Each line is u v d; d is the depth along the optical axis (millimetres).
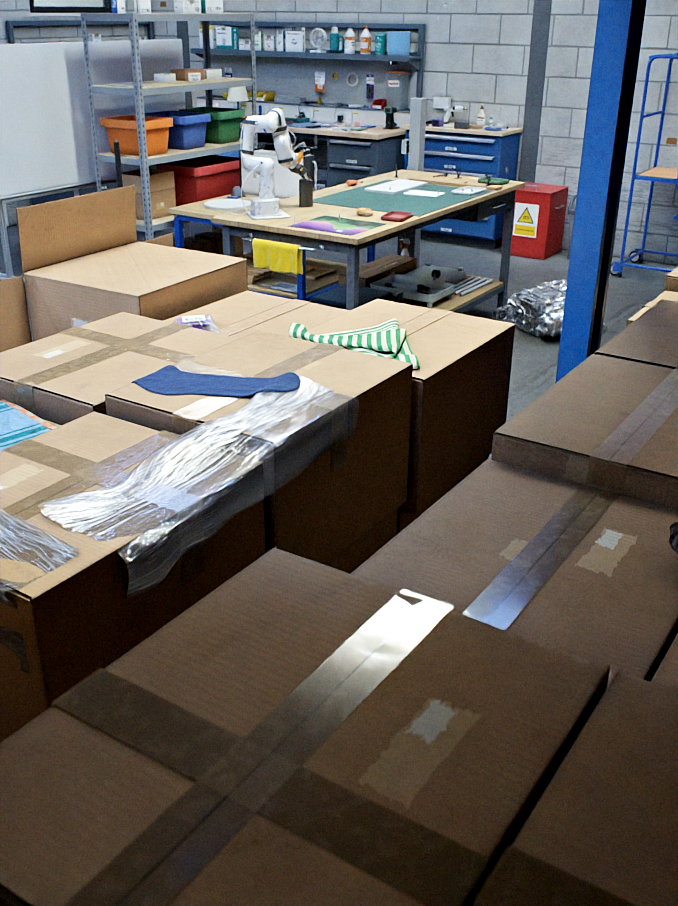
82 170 6530
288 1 8603
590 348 2191
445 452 1868
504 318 6019
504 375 2037
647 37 7075
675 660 890
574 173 7734
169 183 6511
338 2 8339
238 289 2425
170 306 2212
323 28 8508
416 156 6374
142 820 582
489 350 1931
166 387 1560
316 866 551
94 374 1691
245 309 2235
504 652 737
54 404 1615
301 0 8528
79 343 1845
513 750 639
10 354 1786
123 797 600
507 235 6084
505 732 655
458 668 718
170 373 1620
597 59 1875
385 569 1032
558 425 1303
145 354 1793
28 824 579
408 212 4963
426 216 4992
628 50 1851
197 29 9254
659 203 7451
